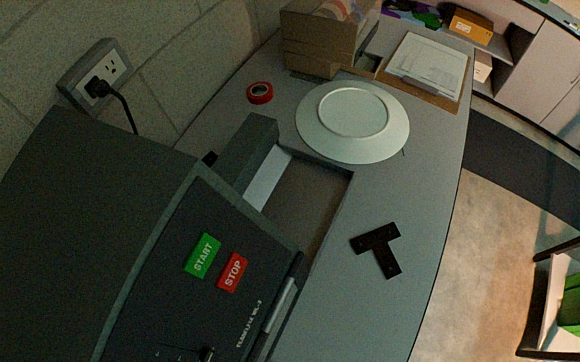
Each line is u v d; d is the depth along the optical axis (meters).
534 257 1.291
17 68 0.173
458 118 0.567
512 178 1.493
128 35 0.316
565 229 1.372
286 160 0.498
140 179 0.159
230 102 0.576
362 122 0.526
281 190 0.478
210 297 0.187
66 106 0.276
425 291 0.427
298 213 0.463
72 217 0.149
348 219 0.472
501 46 1.423
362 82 0.593
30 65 0.189
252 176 0.430
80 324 0.124
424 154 0.525
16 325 0.118
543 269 1.280
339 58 0.521
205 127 0.549
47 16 0.174
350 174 0.481
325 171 0.493
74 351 0.117
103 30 0.269
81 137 0.176
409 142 0.535
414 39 0.681
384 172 0.507
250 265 0.215
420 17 1.481
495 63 1.744
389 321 0.410
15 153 0.220
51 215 0.150
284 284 0.254
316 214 0.462
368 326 0.407
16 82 0.181
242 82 0.601
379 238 0.454
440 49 0.668
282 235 0.245
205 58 0.519
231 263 0.195
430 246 0.455
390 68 0.619
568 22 0.879
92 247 0.142
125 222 0.148
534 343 1.130
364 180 0.500
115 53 0.281
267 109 0.565
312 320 0.411
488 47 1.396
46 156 0.171
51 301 0.127
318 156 0.519
